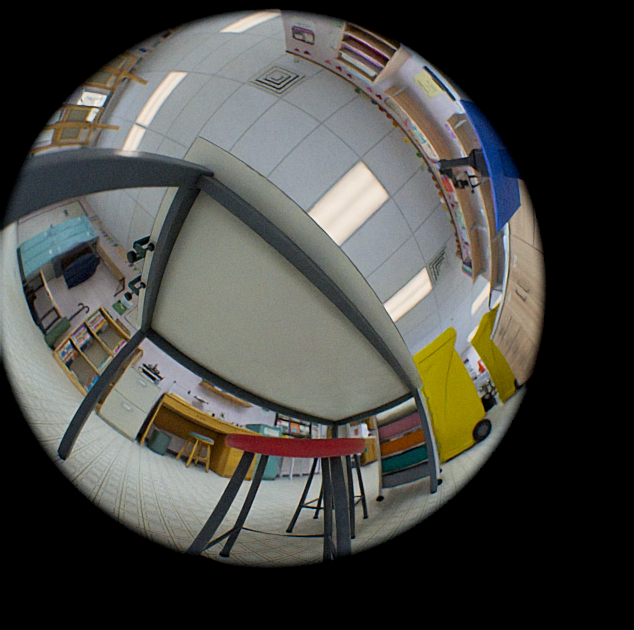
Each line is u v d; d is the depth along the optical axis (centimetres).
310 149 124.6
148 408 94.7
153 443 76.2
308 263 26.3
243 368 55.2
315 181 143.6
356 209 150.1
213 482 58.1
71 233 106.8
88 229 141.4
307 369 49.5
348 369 47.2
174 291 41.1
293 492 60.6
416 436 35.7
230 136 125.1
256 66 56.3
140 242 31.5
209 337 48.7
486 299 128.8
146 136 115.7
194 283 38.3
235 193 25.7
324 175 138.0
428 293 176.3
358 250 173.6
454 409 37.7
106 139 96.6
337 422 82.7
